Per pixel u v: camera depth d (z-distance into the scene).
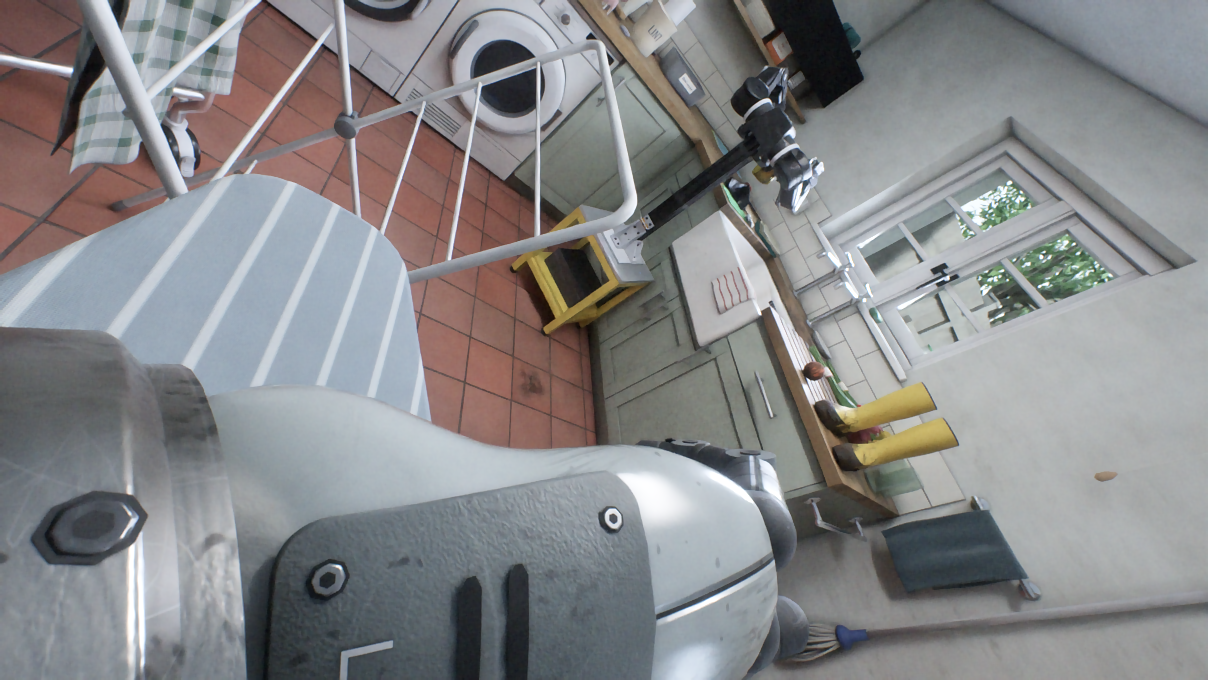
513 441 1.570
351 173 0.998
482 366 1.625
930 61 2.157
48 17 1.087
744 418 1.437
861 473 1.372
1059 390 1.381
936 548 1.369
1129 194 1.454
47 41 1.061
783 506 0.082
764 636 0.072
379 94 1.908
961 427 1.510
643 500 0.062
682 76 2.212
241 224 0.315
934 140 1.983
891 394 1.270
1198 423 1.173
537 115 0.708
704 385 1.605
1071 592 1.206
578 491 0.057
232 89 1.379
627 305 2.087
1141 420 1.243
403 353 0.366
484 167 2.269
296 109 1.531
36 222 0.899
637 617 0.053
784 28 2.153
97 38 0.314
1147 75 1.483
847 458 1.182
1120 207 1.479
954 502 1.445
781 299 2.002
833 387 1.540
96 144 0.485
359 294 0.360
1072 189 1.655
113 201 1.012
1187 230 1.330
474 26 1.697
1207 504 1.114
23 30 1.035
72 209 0.950
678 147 2.212
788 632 0.107
